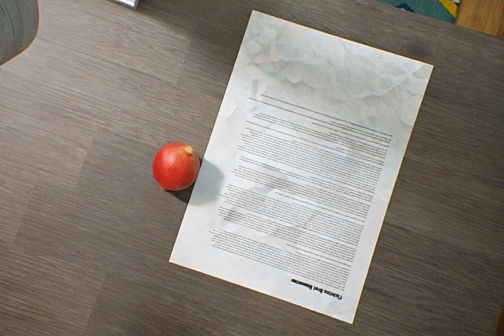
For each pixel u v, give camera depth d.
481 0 1.773
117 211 0.897
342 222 0.892
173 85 0.909
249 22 0.914
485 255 0.888
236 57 0.911
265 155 0.900
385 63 0.908
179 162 0.828
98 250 0.893
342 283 0.886
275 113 0.904
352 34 0.911
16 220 0.897
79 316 0.887
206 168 0.899
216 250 0.891
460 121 0.901
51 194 0.899
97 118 0.906
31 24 0.381
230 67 0.910
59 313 0.887
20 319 0.888
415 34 0.910
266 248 0.891
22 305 0.889
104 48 0.913
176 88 0.908
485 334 0.880
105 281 0.890
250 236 0.892
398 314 0.883
